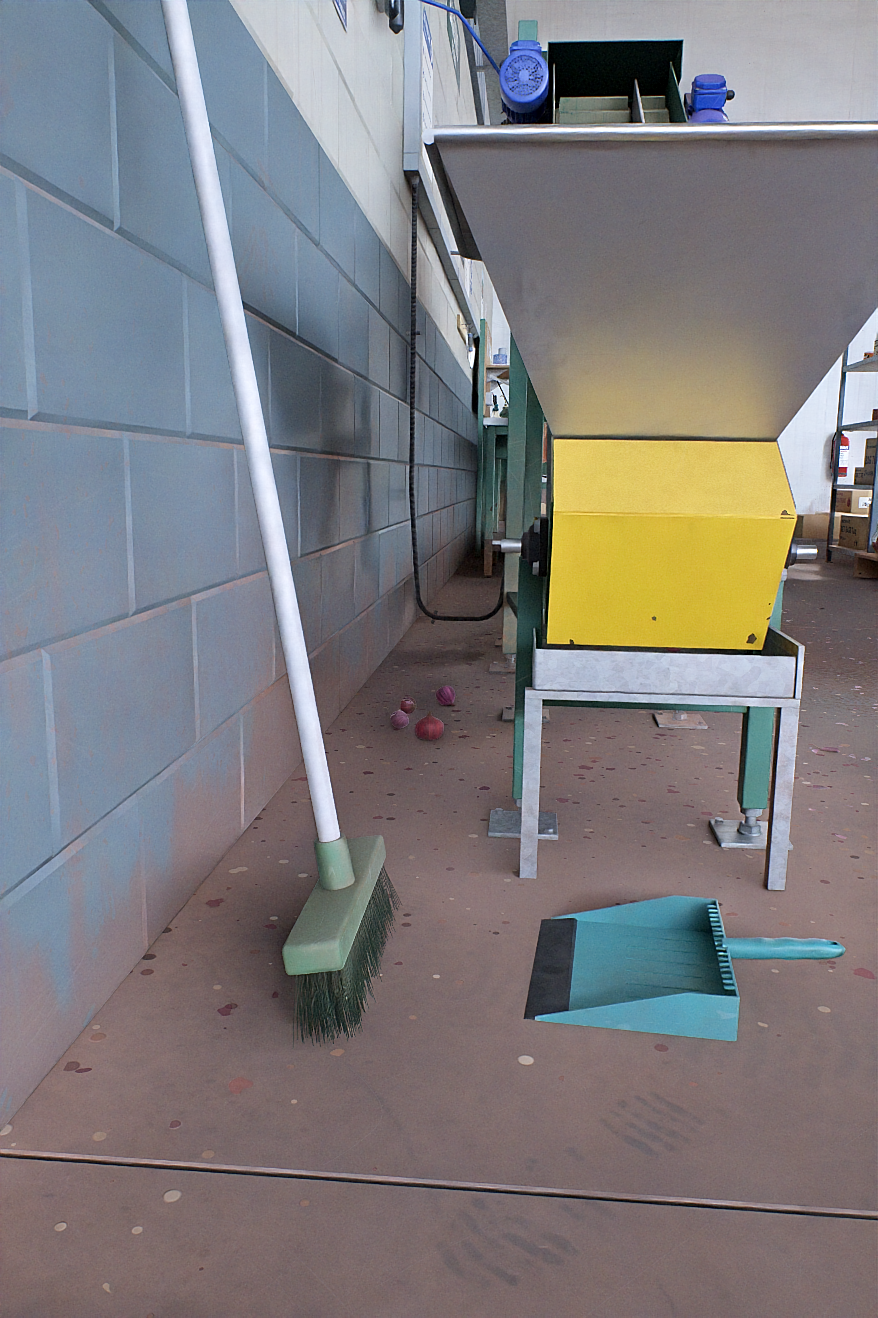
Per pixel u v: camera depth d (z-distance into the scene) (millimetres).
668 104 2688
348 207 2253
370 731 2207
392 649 3254
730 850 1531
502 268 1228
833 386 9774
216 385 1355
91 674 994
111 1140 844
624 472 1348
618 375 1331
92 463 980
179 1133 855
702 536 1300
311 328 1924
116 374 1031
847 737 2224
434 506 4504
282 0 1639
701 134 1083
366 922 1105
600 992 1093
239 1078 934
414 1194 787
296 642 1052
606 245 1197
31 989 889
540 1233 748
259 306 1555
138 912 1134
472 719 2332
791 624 3978
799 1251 735
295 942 970
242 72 1432
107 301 1004
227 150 1389
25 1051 881
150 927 1176
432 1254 726
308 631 1977
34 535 871
